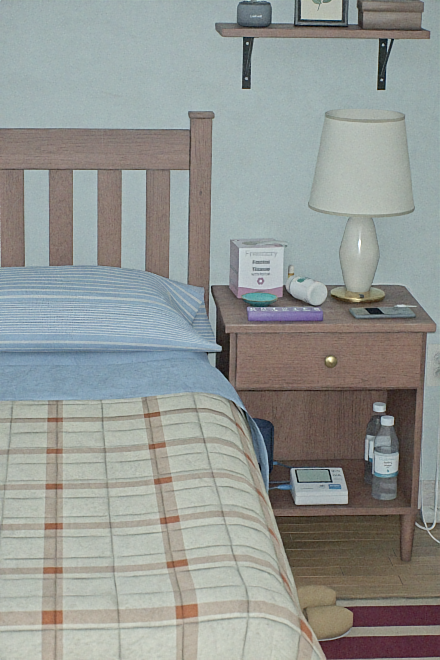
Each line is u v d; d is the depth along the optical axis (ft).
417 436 13.404
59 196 13.777
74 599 8.073
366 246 13.591
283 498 13.695
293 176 14.053
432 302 14.438
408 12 13.297
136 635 7.921
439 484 14.837
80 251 14.055
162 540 8.933
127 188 13.955
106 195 13.809
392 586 13.233
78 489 9.709
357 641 12.229
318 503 13.536
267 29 13.138
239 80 13.810
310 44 13.786
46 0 13.511
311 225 14.172
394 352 13.147
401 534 13.678
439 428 14.384
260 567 8.568
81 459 10.212
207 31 13.686
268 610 8.030
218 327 14.041
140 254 14.107
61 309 12.445
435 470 14.832
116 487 9.746
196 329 13.307
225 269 14.204
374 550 13.942
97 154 13.694
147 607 8.019
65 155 13.673
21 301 12.475
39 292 12.586
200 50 13.720
